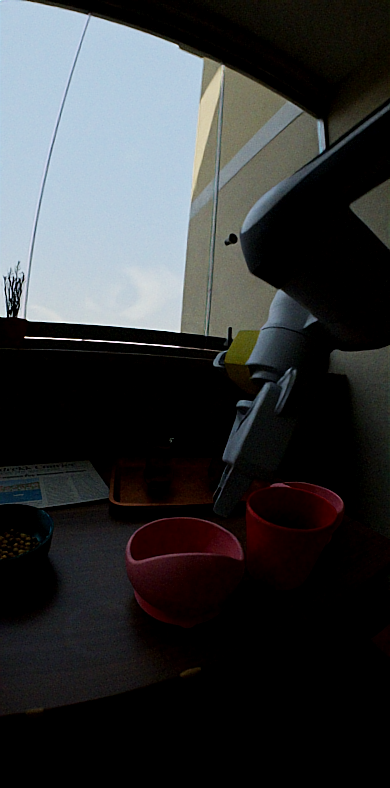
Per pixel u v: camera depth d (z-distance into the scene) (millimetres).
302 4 530
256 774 215
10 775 315
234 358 307
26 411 685
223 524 415
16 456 600
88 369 736
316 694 583
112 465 571
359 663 667
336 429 1106
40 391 693
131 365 781
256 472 191
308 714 524
